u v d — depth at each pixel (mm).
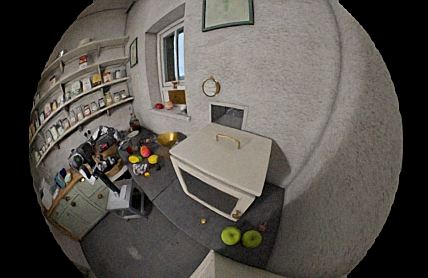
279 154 504
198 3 214
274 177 596
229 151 375
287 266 118
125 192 852
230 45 342
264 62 322
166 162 795
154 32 524
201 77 513
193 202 531
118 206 687
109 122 1029
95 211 581
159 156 847
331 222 100
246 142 425
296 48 212
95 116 783
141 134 1191
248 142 426
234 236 326
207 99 574
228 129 521
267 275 97
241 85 435
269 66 321
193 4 223
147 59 667
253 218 444
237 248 314
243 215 464
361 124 80
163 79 890
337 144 194
